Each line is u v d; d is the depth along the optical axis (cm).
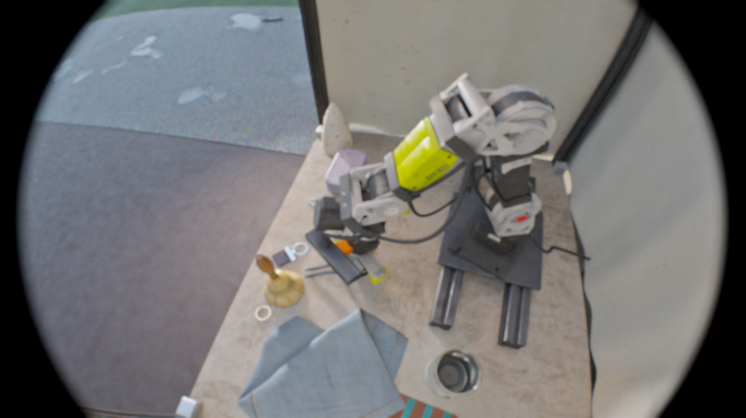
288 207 73.9
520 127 32.8
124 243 153.0
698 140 36.9
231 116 214.9
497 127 32.5
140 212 165.1
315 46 67.5
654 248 43.6
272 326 57.3
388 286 62.0
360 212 43.2
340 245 53.6
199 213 164.6
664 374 34.6
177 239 154.7
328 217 46.9
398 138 88.7
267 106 221.2
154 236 155.7
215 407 48.6
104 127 214.0
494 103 35.3
